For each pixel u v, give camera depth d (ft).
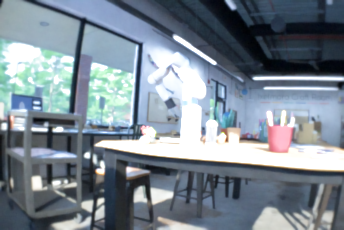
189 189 10.182
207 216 8.548
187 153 3.224
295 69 22.991
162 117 18.983
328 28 13.277
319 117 33.318
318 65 21.412
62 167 11.441
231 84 33.400
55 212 6.069
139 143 4.129
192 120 3.909
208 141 4.558
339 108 31.494
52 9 10.621
